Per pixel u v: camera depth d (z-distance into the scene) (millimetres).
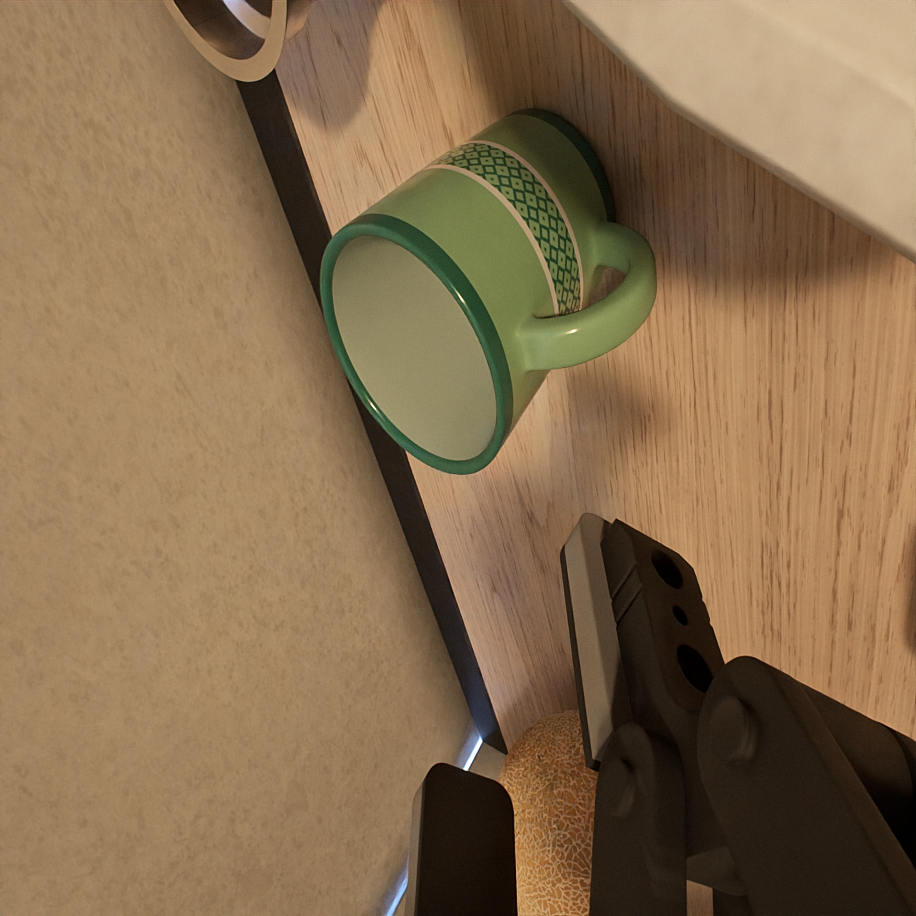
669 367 322
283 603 484
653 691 84
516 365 229
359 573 548
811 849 52
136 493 383
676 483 360
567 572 108
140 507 386
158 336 382
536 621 523
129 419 374
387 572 577
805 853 52
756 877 55
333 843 563
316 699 525
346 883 584
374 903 622
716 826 67
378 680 586
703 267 285
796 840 53
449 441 275
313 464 491
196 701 434
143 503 387
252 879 493
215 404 418
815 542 328
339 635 537
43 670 353
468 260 217
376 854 615
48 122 323
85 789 380
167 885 433
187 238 389
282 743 501
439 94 314
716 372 309
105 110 344
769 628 379
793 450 308
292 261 453
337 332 263
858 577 325
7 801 346
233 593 447
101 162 345
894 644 334
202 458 415
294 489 479
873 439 282
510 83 290
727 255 276
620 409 355
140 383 377
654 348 322
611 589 101
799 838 53
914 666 334
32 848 360
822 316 267
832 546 324
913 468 279
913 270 239
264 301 438
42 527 344
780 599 362
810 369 282
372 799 600
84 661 370
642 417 349
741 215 264
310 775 530
